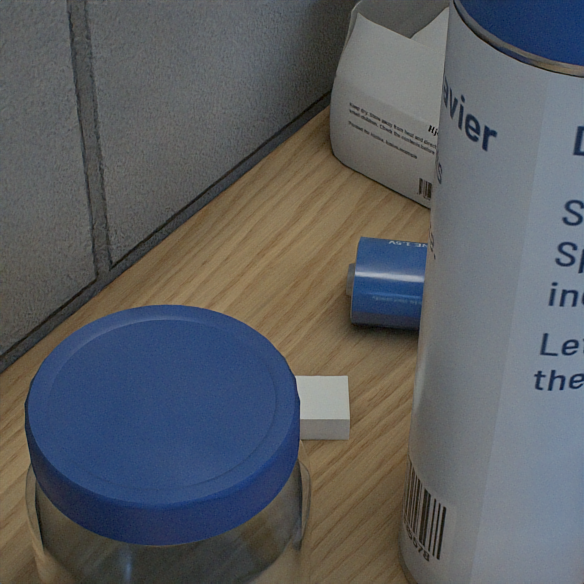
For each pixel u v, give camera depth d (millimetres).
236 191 650
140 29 553
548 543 459
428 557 483
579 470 438
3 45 494
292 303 601
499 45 344
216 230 632
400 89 617
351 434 552
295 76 662
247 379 418
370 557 512
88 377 417
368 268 569
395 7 651
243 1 602
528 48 339
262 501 403
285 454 402
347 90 635
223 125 631
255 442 401
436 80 604
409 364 578
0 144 516
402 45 609
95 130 558
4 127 513
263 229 633
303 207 643
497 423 422
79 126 549
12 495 529
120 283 608
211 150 632
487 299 395
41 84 520
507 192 368
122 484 390
